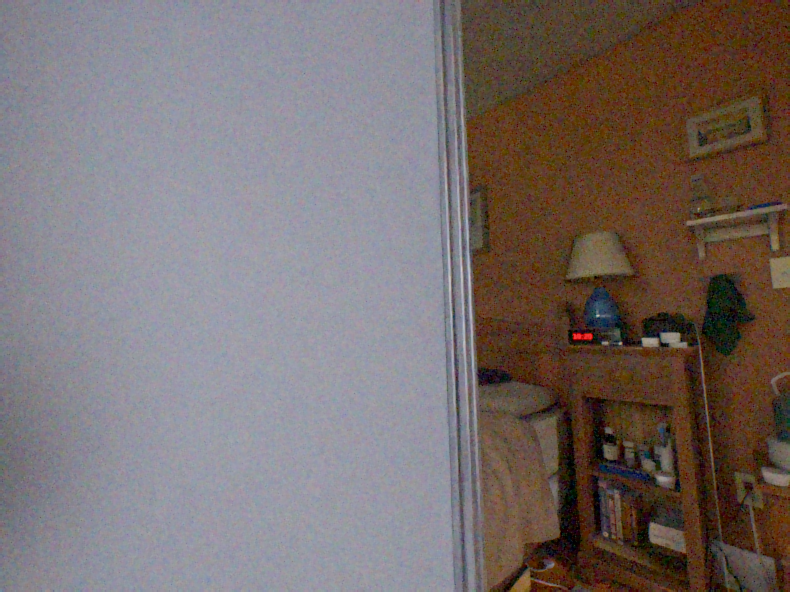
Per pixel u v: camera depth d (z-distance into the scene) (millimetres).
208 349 162
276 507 180
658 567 1260
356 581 214
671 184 1517
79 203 133
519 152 2027
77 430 127
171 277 153
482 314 2153
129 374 140
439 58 322
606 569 1306
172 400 150
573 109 1823
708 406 1400
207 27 173
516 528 1022
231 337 170
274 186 194
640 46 1622
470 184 2259
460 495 288
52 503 121
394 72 280
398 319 260
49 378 123
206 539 155
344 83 239
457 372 298
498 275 2087
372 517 227
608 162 1695
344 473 213
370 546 224
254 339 178
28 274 121
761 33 1341
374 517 228
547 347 1736
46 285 124
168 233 154
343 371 219
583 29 1601
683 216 1483
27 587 116
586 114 1777
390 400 247
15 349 118
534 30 1600
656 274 1541
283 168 199
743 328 1340
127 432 138
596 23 1571
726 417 1362
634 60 1637
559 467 1502
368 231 244
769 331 1291
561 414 1559
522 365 1829
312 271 208
